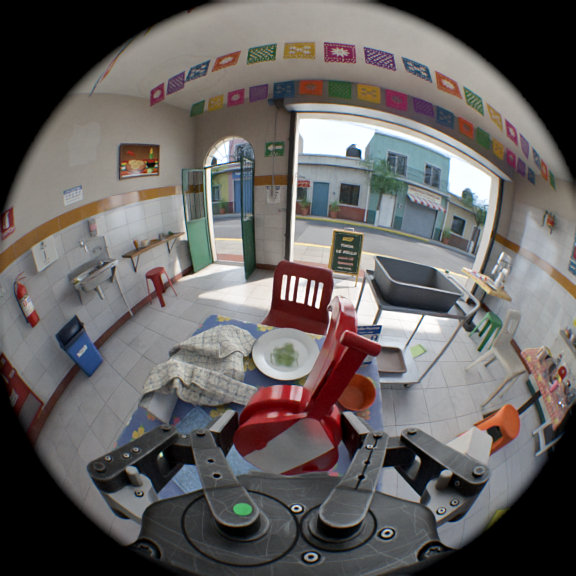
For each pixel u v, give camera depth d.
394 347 1.298
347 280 2.734
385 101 0.999
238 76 0.859
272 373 0.478
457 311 0.750
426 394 1.033
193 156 2.042
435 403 0.939
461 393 0.936
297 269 1.096
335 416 0.092
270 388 0.106
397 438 0.061
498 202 1.218
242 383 0.417
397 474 0.553
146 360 1.186
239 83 1.018
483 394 0.825
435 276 0.932
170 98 0.870
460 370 1.154
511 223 1.214
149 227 1.736
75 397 0.503
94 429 0.422
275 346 0.581
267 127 1.719
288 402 0.090
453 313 0.733
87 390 0.651
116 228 1.221
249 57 0.443
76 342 0.670
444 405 0.897
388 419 0.919
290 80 1.050
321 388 0.071
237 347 0.522
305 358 0.542
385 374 1.110
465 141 0.869
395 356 1.248
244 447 0.082
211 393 0.355
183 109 1.279
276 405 0.091
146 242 1.593
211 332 0.515
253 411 0.095
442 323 1.824
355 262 2.451
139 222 1.544
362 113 1.290
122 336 1.346
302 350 0.571
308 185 2.203
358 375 0.438
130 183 1.191
